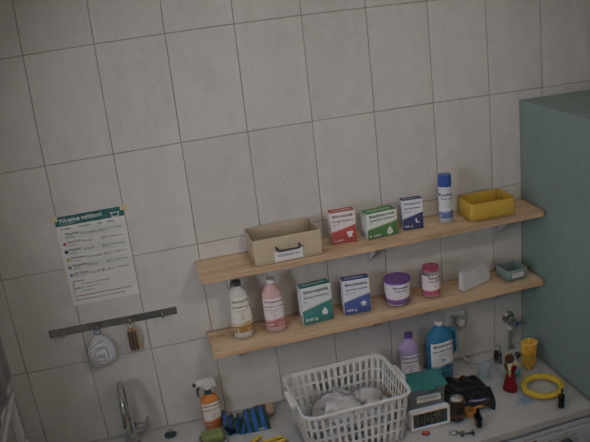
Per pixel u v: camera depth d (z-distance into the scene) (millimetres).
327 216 2856
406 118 2901
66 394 2887
